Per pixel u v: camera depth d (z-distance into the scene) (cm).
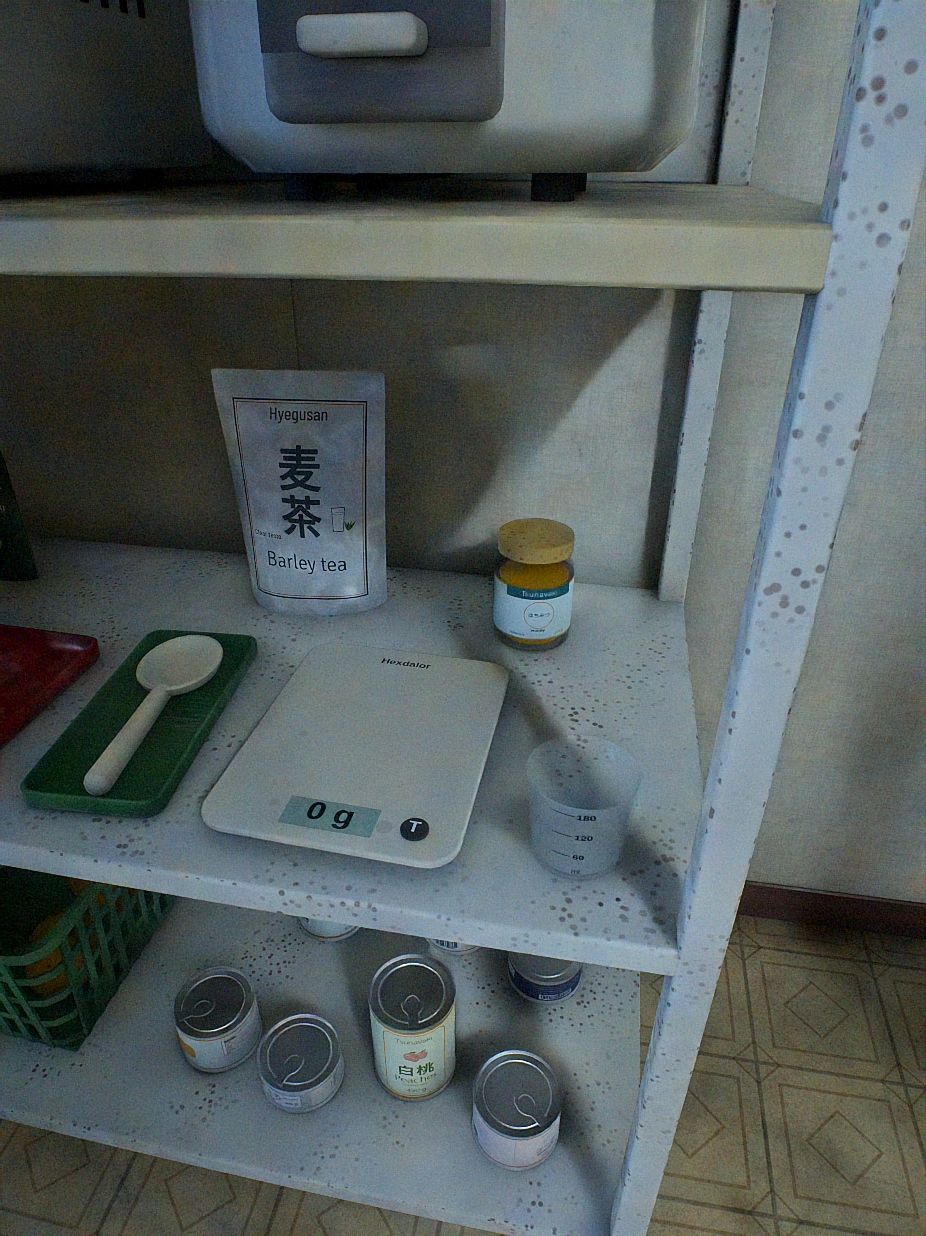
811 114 59.4
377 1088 72.4
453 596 78.5
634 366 71.0
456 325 72.2
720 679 85.1
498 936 45.6
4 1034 76.6
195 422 81.8
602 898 46.8
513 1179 65.8
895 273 25.7
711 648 83.5
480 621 74.4
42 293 78.0
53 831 51.3
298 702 60.5
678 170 61.1
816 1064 84.1
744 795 37.2
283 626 73.6
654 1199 56.8
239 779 53.1
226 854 49.7
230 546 88.5
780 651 33.2
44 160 44.3
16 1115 70.4
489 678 63.2
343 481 69.9
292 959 84.3
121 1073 73.4
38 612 75.9
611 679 66.2
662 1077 49.2
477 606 76.8
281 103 29.6
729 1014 89.3
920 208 61.0
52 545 88.9
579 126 31.8
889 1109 79.8
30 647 69.7
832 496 29.7
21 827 51.6
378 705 60.2
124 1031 77.1
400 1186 65.3
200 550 89.5
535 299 69.8
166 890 49.3
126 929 87.0
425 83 28.4
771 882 97.9
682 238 26.5
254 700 63.7
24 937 85.9
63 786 54.6
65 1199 72.8
